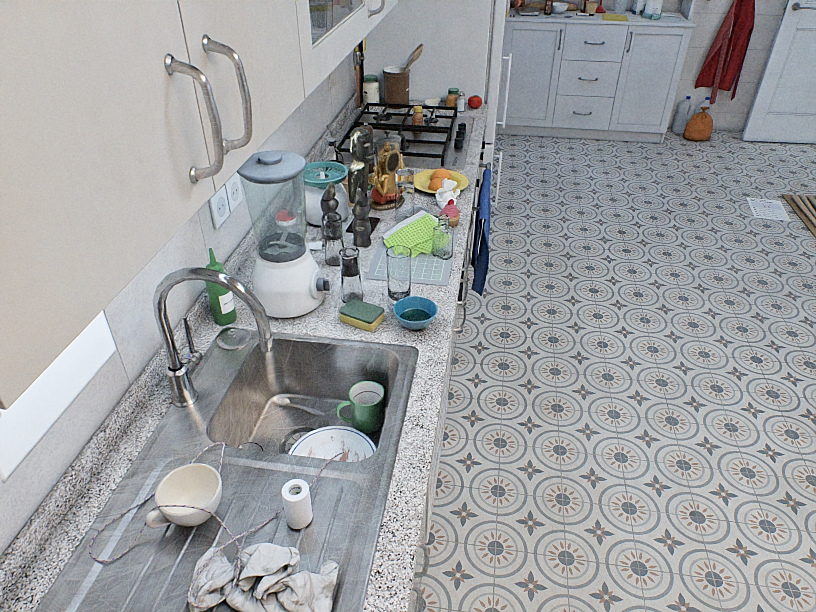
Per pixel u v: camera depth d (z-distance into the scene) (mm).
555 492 2152
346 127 2589
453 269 1670
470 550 1968
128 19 578
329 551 983
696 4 4648
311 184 1781
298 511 987
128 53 582
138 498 1061
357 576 942
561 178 4342
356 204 1699
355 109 2783
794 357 2750
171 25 652
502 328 2921
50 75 485
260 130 920
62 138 505
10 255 462
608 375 2650
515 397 2539
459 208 1971
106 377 1142
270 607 881
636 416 2451
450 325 1465
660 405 2502
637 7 4567
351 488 1084
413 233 1757
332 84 2455
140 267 636
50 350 514
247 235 1722
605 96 4737
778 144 4885
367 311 1457
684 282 3249
